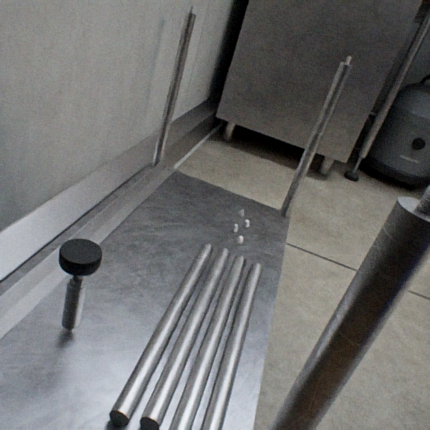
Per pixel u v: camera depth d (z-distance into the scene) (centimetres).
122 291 63.2
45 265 59.4
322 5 143.9
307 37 149.4
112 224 77.7
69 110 70.4
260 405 66.9
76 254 46.8
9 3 48.5
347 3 141.6
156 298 63.9
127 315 59.2
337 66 150.6
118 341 54.7
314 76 154.1
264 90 161.2
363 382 77.6
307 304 93.9
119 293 62.7
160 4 91.3
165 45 103.6
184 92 136.7
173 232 81.7
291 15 147.8
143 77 97.2
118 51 80.0
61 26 59.8
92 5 65.5
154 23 91.9
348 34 145.4
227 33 167.0
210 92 176.8
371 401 74.1
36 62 57.3
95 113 80.1
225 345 59.4
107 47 75.2
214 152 164.3
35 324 53.5
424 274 122.7
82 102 73.7
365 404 73.1
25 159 63.2
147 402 48.2
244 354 58.9
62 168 75.4
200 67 145.1
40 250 68.1
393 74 217.9
